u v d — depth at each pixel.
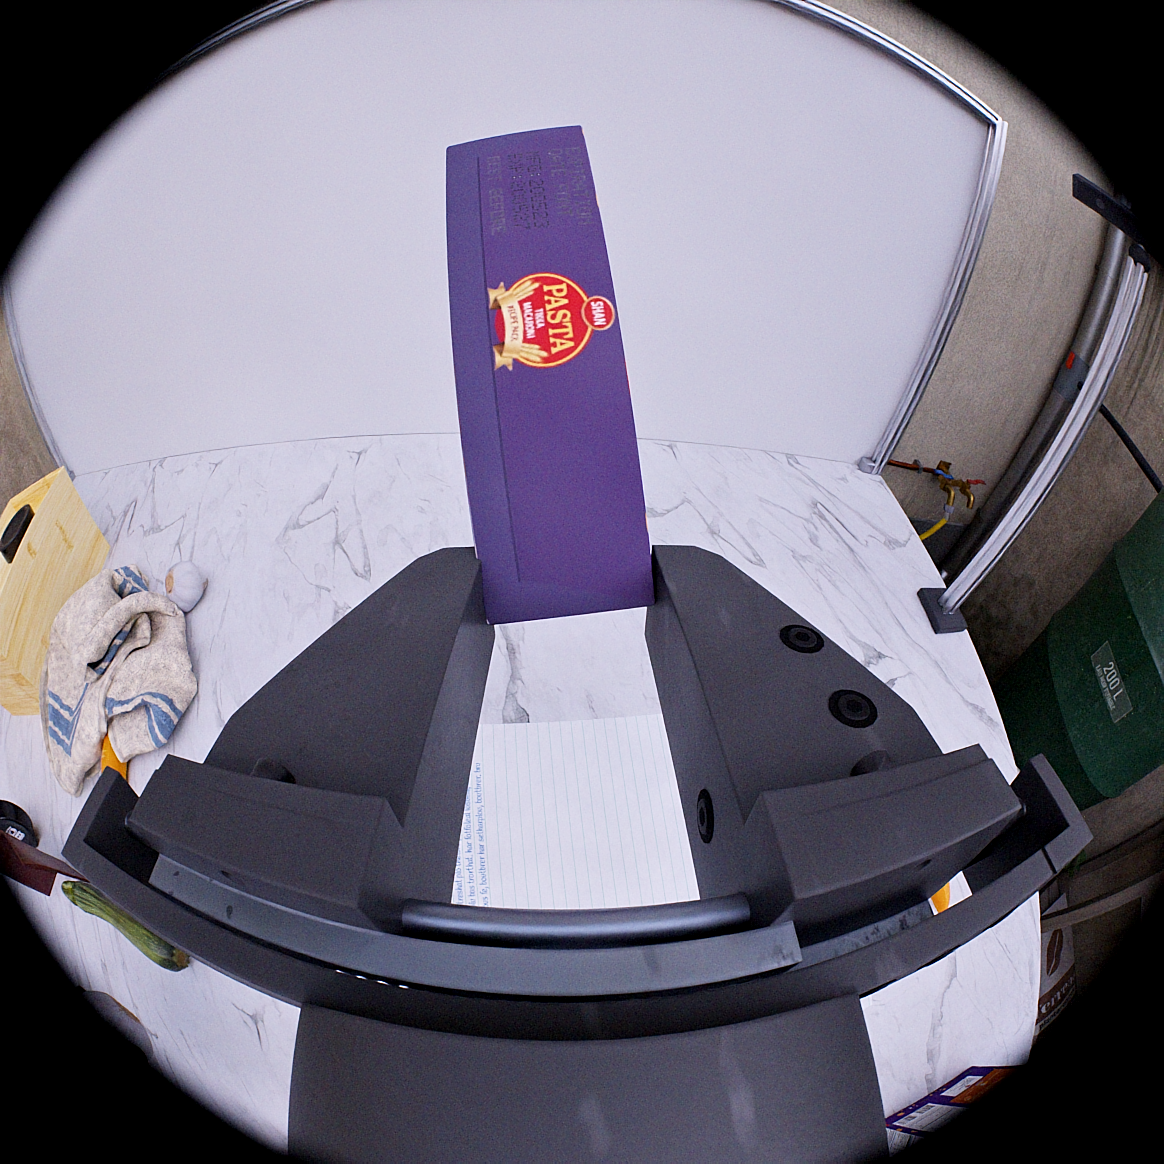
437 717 0.062
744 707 0.062
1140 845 0.328
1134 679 0.379
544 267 0.090
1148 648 0.347
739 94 0.246
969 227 0.301
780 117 0.261
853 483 0.590
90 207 0.149
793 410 0.554
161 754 0.262
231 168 0.233
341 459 0.518
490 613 0.102
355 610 0.082
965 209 0.287
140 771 0.245
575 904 0.258
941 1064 0.118
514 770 0.317
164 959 0.128
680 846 0.290
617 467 0.097
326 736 0.055
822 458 0.616
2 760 0.152
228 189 0.253
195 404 0.457
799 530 0.510
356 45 0.163
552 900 0.259
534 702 0.354
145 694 0.255
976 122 0.173
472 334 0.093
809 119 0.255
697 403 0.548
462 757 0.075
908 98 0.191
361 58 0.180
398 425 0.545
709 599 0.087
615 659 0.384
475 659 0.091
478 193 0.086
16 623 0.181
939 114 0.191
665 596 0.093
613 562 0.100
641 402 0.546
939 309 0.408
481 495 0.098
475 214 0.087
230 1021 0.133
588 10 0.171
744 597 0.088
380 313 0.426
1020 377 0.852
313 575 0.406
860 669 0.068
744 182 0.329
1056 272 0.546
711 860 0.055
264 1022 0.146
